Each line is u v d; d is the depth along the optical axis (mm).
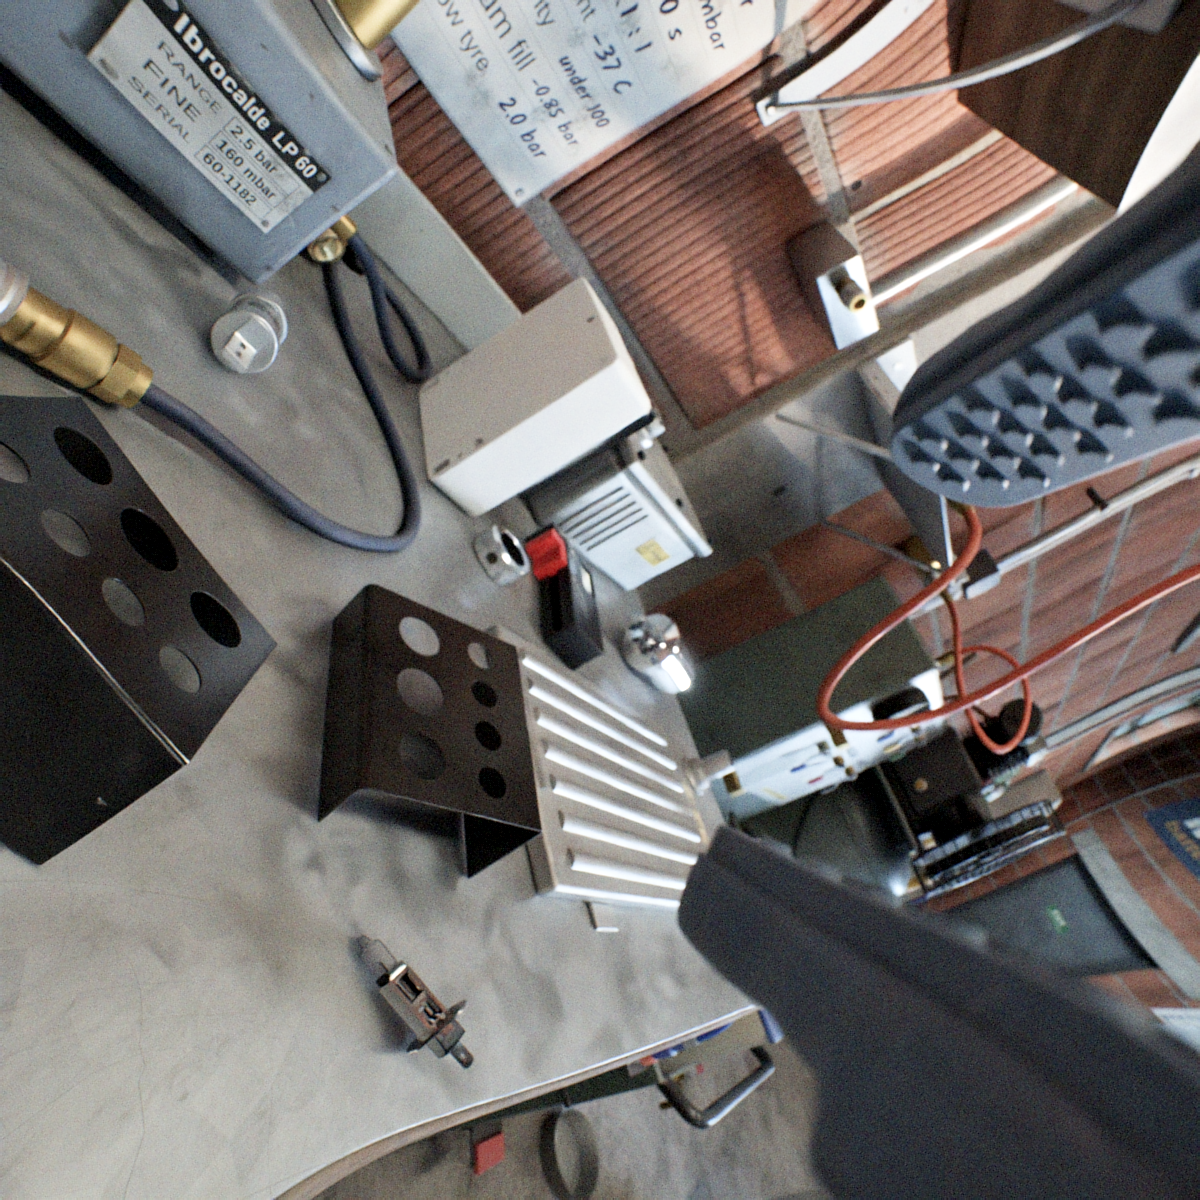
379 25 334
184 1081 151
